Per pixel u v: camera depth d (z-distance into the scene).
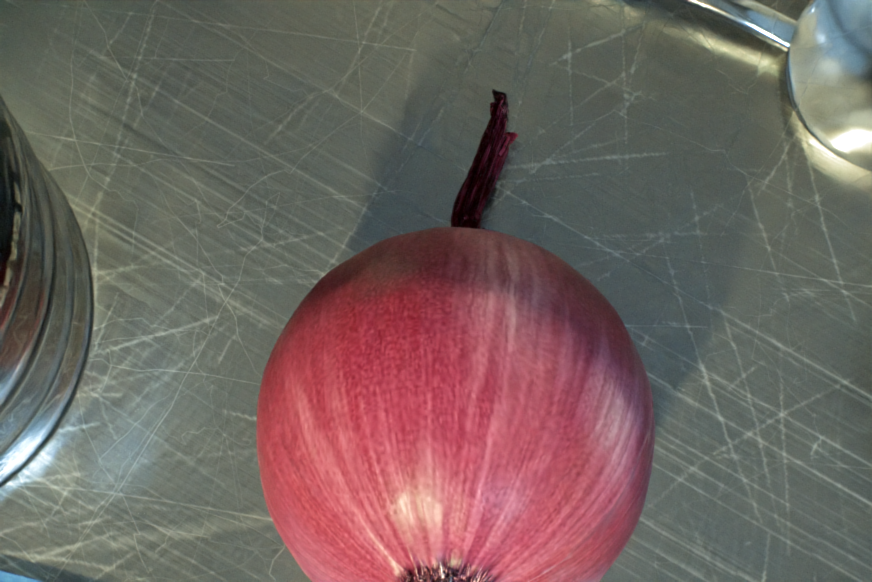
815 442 0.484
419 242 0.430
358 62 0.496
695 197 0.492
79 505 0.481
